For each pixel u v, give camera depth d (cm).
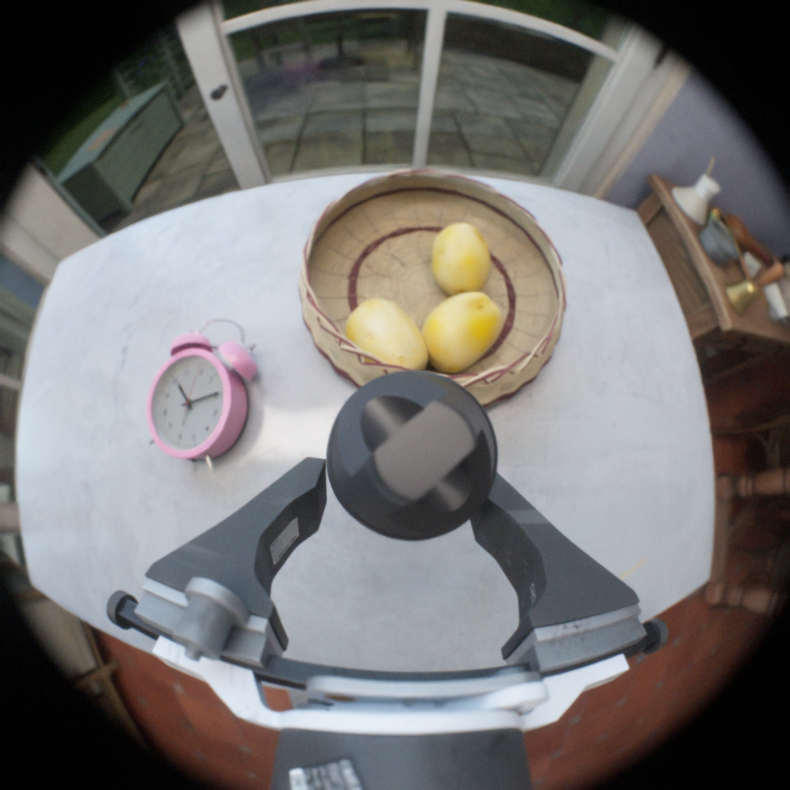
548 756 67.2
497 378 26.3
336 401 32.8
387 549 29.5
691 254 37.1
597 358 35.6
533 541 9.4
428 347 29.6
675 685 73.5
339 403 32.8
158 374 27.5
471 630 27.5
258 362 33.4
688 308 43.2
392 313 27.8
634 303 38.4
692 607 87.9
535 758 67.5
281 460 31.1
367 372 27.5
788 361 134.3
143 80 104.2
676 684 73.6
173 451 25.9
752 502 86.3
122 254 37.0
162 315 34.4
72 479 27.9
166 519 28.5
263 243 37.4
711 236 31.9
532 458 32.3
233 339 34.0
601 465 32.4
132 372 32.3
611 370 35.4
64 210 47.4
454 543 29.9
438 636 27.2
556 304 34.1
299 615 27.1
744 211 38.0
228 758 59.6
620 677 80.3
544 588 7.7
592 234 41.1
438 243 31.8
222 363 28.9
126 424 30.7
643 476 32.2
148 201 130.4
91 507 27.4
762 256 38.5
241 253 36.9
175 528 28.3
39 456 27.7
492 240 38.3
